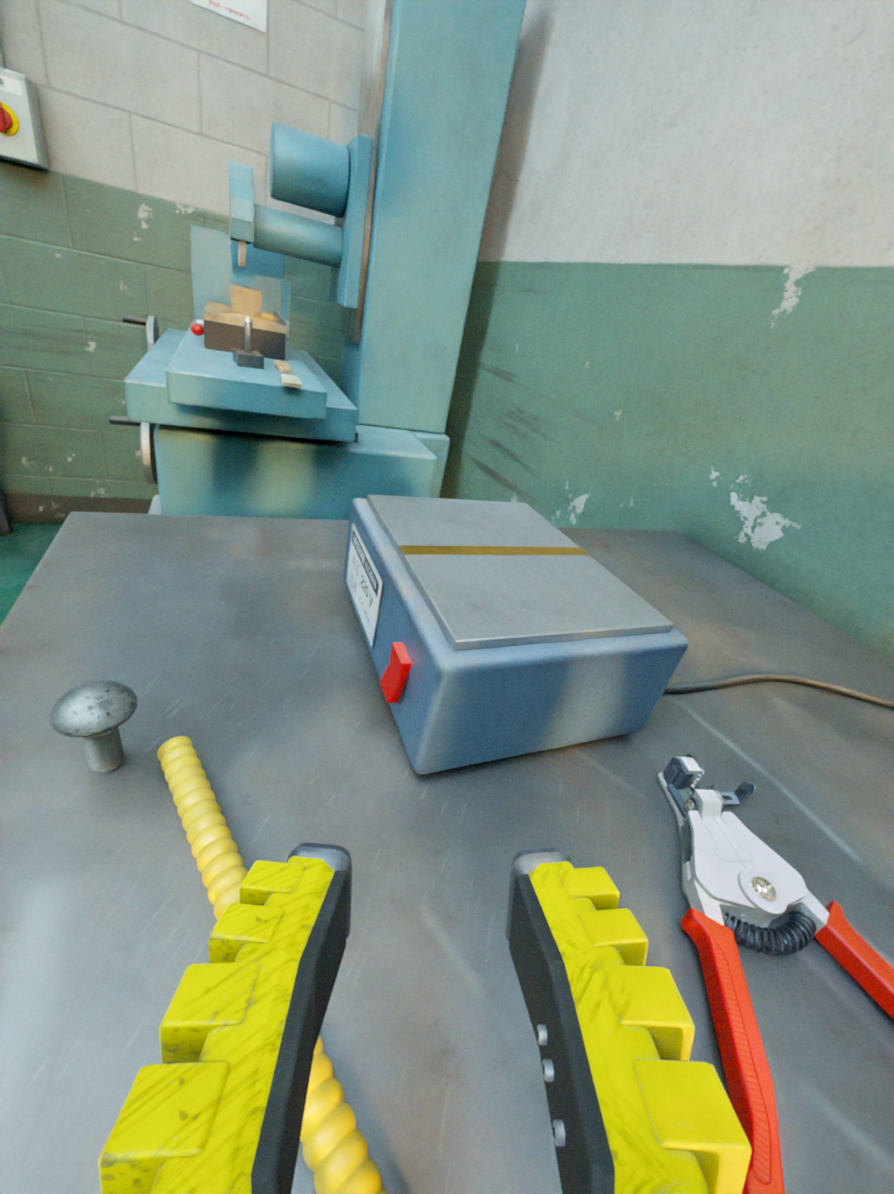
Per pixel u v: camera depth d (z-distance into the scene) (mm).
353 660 330
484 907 208
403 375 1251
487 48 972
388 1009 171
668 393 759
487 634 231
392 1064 159
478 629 234
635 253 812
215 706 272
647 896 227
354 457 1095
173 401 742
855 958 208
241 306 1022
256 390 775
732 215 655
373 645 313
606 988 77
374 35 983
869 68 510
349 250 1085
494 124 1042
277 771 245
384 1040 164
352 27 1552
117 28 1382
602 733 295
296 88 1580
